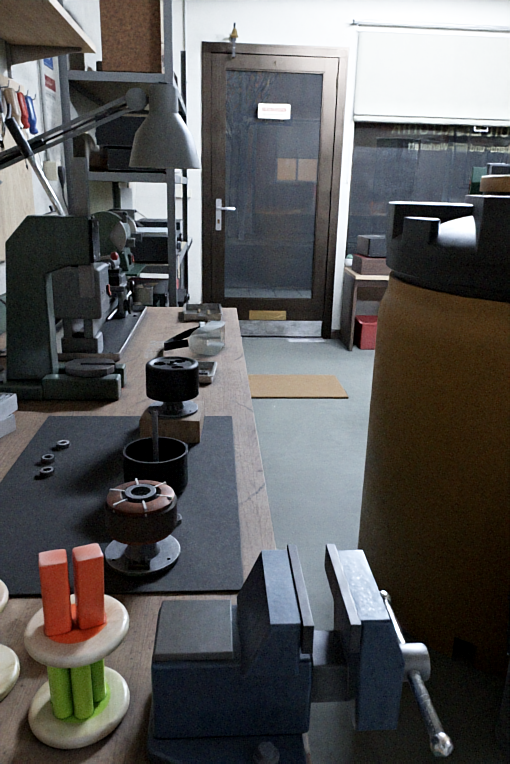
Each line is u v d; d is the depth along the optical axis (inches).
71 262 45.33
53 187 91.46
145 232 107.18
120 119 98.98
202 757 17.58
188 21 171.93
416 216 63.80
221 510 31.85
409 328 62.16
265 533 30.05
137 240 95.93
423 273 59.70
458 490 60.14
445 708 58.90
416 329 61.19
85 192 44.67
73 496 32.87
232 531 29.93
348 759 53.37
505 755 53.89
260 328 200.86
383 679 17.27
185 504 32.35
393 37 175.92
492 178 55.98
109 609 19.37
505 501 57.61
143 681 20.91
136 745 18.52
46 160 86.74
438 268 57.86
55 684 18.46
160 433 39.90
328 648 18.99
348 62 177.47
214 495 33.37
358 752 54.06
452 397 58.55
